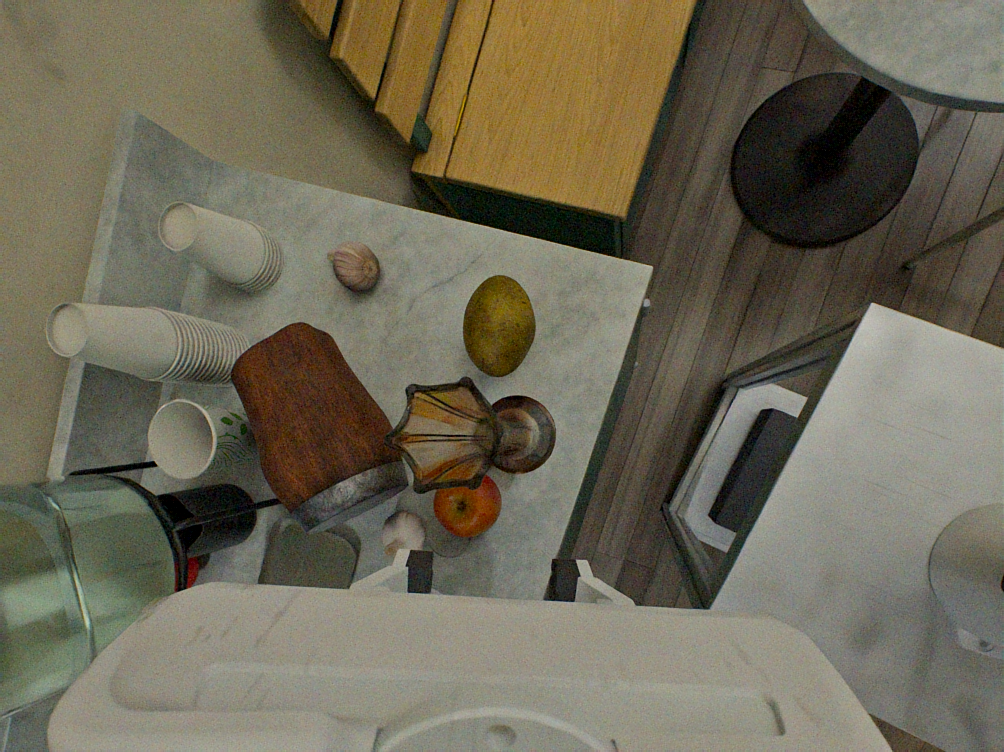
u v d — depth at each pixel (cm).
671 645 15.1
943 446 54.4
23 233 48.9
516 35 98.6
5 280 48.7
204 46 59.3
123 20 51.0
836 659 57.8
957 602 52.5
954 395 54.0
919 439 54.9
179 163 57.1
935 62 58.6
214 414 51.5
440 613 15.6
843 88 123.6
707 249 134.5
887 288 125.7
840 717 12.8
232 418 53.9
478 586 56.1
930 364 54.3
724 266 133.7
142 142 52.8
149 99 55.6
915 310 124.6
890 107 121.7
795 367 82.3
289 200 59.0
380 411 51.3
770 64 129.1
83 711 10.3
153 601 43.1
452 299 55.2
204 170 60.2
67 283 53.8
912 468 55.2
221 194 61.0
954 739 55.5
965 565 51.0
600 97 95.7
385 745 10.6
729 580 59.9
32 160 47.7
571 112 97.0
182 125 59.8
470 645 14.3
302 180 80.3
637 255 138.5
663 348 138.1
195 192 60.0
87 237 54.2
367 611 15.4
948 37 58.2
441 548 56.9
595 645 14.8
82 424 56.2
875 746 12.1
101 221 52.9
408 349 56.6
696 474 123.5
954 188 121.6
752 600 59.4
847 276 127.5
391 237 56.4
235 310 61.3
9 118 45.3
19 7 43.6
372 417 49.2
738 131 131.8
